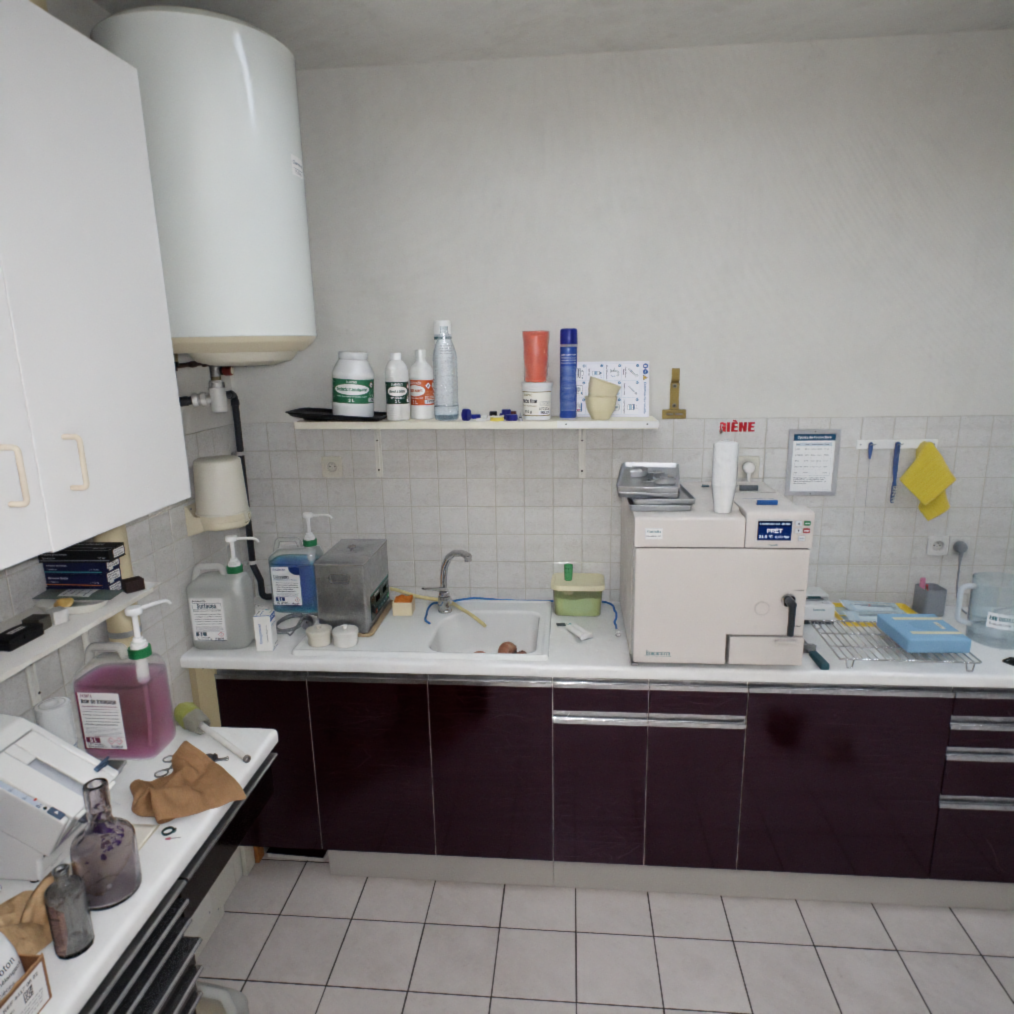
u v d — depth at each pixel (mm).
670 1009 1959
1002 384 2367
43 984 1055
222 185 1723
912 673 2052
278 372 2583
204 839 1457
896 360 2379
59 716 1444
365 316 2506
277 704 2284
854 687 2110
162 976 1329
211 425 2467
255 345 1856
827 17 2029
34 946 1147
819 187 2277
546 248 2397
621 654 2212
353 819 2362
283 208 1842
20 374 1185
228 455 2358
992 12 2018
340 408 2413
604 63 2250
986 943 2150
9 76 1158
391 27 2038
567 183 2343
